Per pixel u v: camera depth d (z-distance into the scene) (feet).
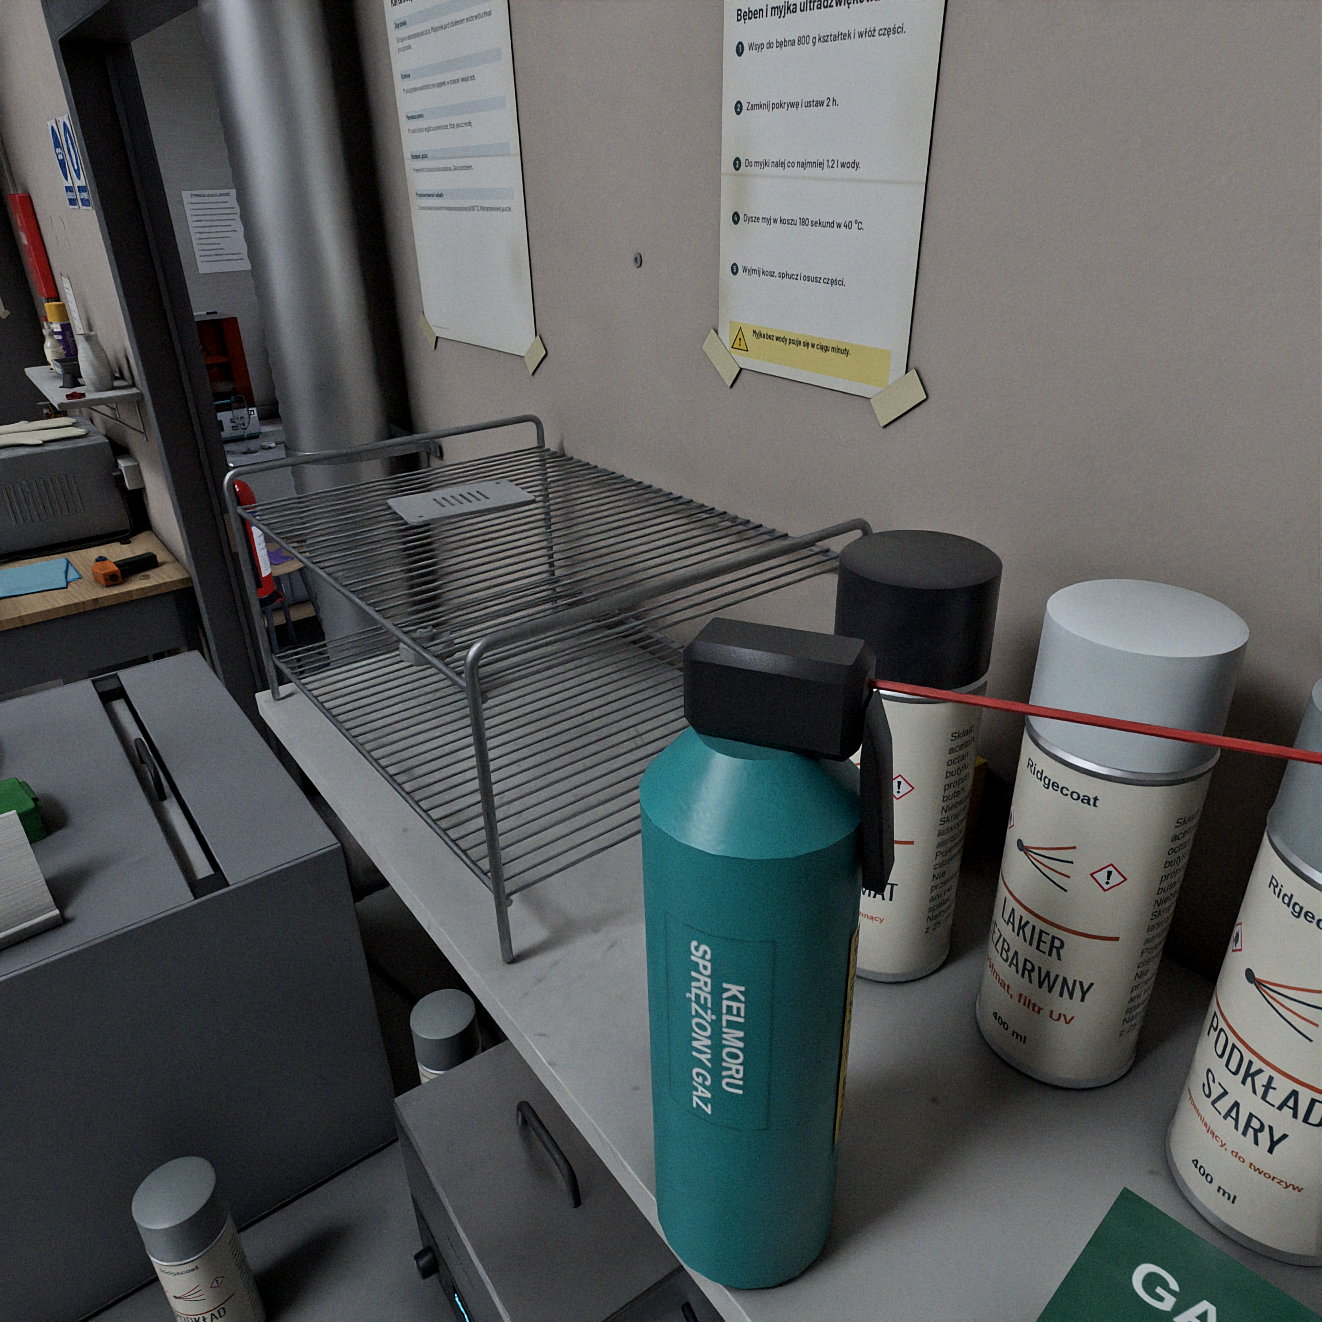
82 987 2.559
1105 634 1.046
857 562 1.252
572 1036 1.406
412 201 2.874
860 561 1.255
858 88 1.525
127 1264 2.954
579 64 2.070
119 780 3.222
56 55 6.325
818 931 0.856
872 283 1.612
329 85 2.804
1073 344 1.368
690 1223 1.059
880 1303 1.067
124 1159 2.819
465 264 2.724
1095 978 1.212
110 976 2.595
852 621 1.266
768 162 1.718
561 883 1.709
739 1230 1.029
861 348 1.671
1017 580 1.558
